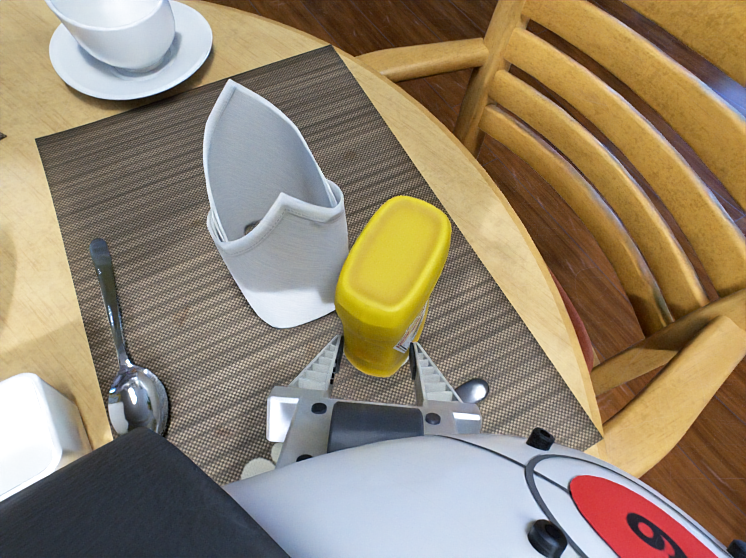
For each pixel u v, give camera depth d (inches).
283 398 7.89
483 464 2.08
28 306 13.91
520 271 14.90
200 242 15.02
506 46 22.46
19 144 16.66
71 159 16.40
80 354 13.30
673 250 19.09
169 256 14.76
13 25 19.23
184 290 14.25
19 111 17.34
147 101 17.80
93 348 13.34
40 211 15.44
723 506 37.88
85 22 17.55
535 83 59.21
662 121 56.93
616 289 46.30
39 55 18.66
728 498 38.15
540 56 21.62
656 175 19.28
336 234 10.27
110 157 16.48
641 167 19.79
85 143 16.74
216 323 13.80
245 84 18.26
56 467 10.28
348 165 16.59
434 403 8.16
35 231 15.09
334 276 11.75
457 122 27.44
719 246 17.27
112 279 14.15
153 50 16.82
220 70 18.65
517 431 12.64
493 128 25.99
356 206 15.81
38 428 12.16
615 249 22.36
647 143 19.26
